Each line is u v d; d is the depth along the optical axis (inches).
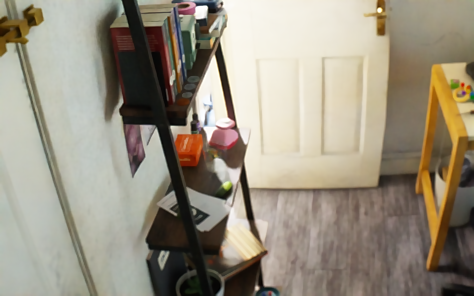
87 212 37.53
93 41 41.47
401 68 92.66
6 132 29.93
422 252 77.48
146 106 43.05
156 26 40.30
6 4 30.70
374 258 80.08
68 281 35.48
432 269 72.71
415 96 93.45
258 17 94.07
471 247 74.73
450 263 73.07
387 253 80.16
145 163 51.61
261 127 102.28
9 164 29.96
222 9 56.68
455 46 87.07
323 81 94.36
